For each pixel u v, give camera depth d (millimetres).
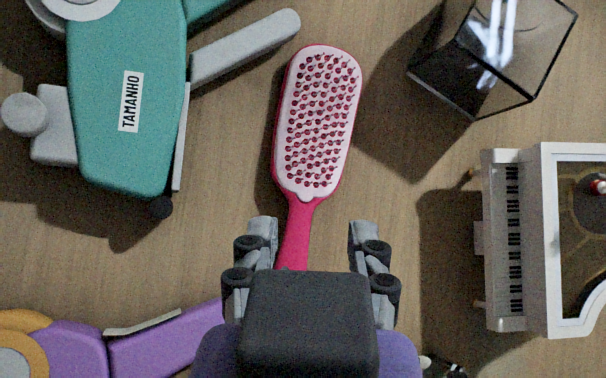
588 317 386
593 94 490
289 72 404
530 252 396
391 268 433
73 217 375
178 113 360
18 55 371
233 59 379
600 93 492
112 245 381
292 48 421
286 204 414
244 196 406
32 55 373
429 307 440
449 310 444
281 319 125
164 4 360
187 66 400
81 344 338
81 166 343
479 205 456
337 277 142
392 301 198
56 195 373
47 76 375
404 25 446
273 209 411
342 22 432
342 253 423
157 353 354
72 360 336
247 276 201
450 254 447
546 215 381
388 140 437
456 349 444
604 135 491
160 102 356
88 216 378
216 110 403
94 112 346
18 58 371
